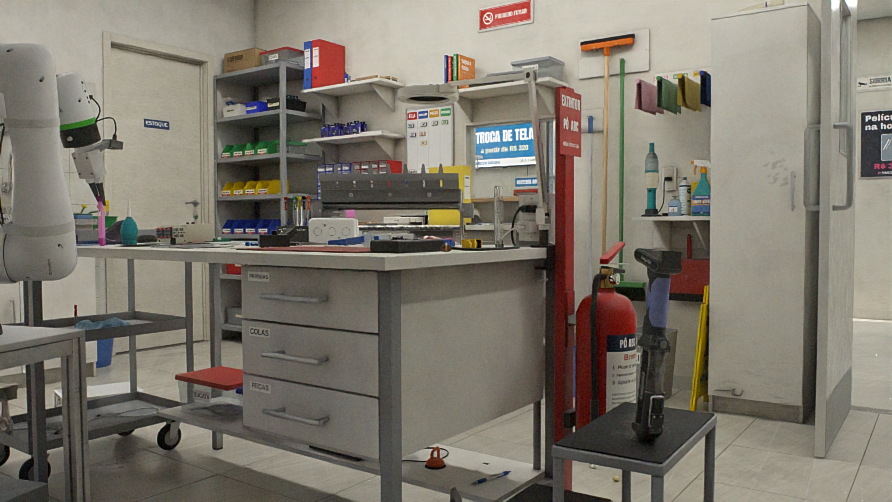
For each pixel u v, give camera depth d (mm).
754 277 3114
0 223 1545
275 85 5469
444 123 4528
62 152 4389
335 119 5109
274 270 1498
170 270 5108
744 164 3123
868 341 5199
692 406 3262
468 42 4427
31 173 1507
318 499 2223
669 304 3744
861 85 6452
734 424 3045
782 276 3047
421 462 1957
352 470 2491
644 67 3769
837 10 2636
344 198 3309
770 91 3051
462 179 3933
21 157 1500
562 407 1788
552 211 1850
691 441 1320
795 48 2986
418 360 1436
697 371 3244
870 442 2765
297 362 1466
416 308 1427
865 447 2703
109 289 4657
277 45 5443
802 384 3017
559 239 1779
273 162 5286
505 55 4276
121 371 4192
